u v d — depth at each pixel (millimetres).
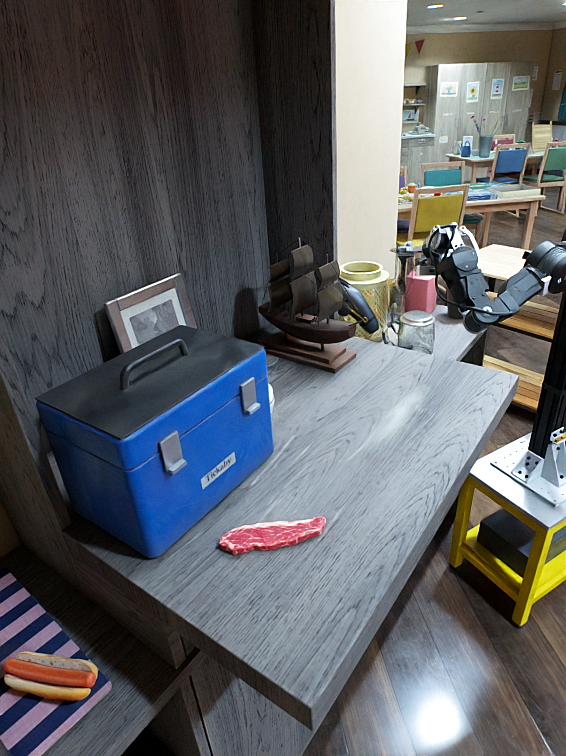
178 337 770
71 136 753
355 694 1480
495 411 890
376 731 1388
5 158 685
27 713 617
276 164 1095
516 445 1713
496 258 2587
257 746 961
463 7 6376
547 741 1336
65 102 732
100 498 639
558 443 1469
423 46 8226
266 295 1250
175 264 985
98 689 640
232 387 679
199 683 726
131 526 621
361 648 559
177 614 572
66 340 833
